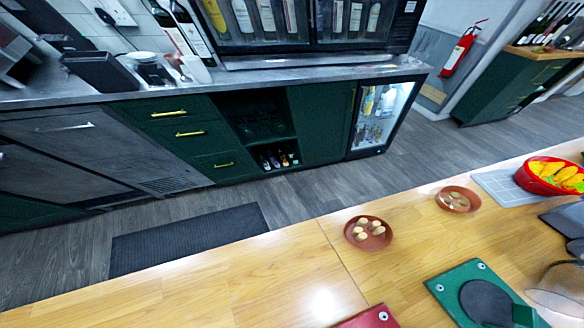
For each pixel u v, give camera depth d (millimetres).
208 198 1425
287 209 1416
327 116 1136
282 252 318
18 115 642
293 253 319
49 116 676
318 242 334
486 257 340
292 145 1555
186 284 278
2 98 576
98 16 710
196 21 828
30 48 737
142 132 847
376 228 311
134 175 1060
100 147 841
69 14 696
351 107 1100
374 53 990
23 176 837
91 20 726
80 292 263
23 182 863
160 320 250
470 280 298
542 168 444
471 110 2095
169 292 271
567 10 1425
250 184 1538
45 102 603
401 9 889
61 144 773
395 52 1087
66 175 906
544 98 2948
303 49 884
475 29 1582
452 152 2007
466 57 1736
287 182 1580
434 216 387
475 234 368
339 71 909
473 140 2179
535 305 296
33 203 968
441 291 284
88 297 260
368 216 347
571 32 1588
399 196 413
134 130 826
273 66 849
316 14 758
